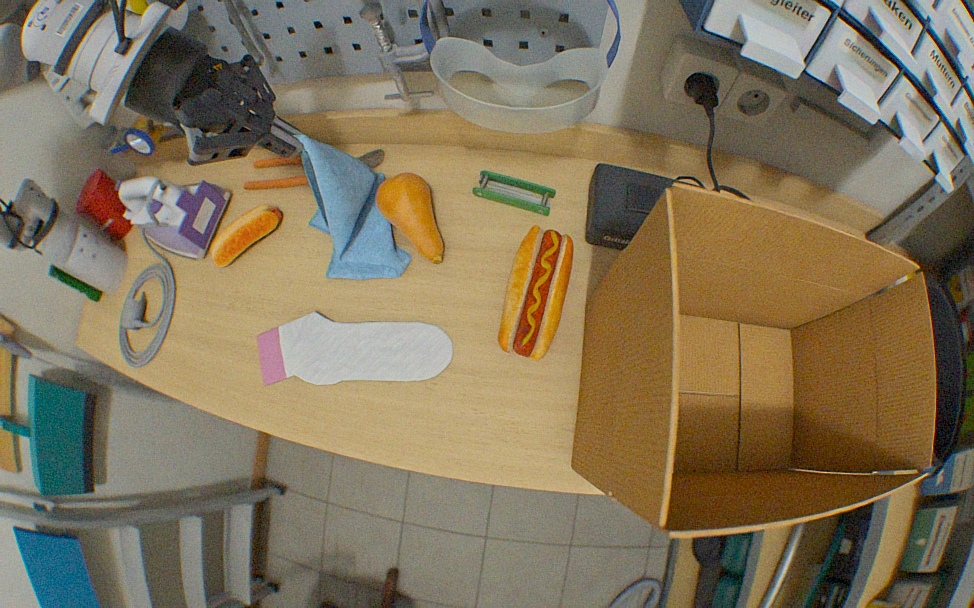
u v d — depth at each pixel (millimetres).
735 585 724
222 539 880
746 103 307
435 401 384
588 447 297
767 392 364
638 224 385
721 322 397
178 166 517
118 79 108
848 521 536
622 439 214
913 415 163
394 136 476
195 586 585
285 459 1172
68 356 390
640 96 369
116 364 398
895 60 87
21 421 191
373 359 396
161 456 675
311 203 467
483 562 1062
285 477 1151
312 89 407
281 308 420
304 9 268
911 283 186
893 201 353
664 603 910
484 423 376
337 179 337
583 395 353
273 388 389
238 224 416
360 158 471
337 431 374
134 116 397
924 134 117
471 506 1125
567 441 368
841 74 127
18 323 221
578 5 258
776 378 368
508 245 437
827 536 569
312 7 268
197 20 243
